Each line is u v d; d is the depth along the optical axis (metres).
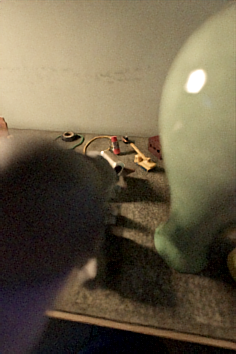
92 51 0.475
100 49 0.470
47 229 0.052
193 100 0.094
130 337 0.664
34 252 0.052
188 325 0.230
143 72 0.496
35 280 0.069
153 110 0.574
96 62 0.494
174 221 0.235
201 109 0.091
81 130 0.670
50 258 0.057
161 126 0.140
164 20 0.411
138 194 0.416
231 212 0.126
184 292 0.259
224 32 0.082
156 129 0.623
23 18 0.443
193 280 0.272
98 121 0.631
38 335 0.792
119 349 0.633
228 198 0.113
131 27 0.428
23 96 0.599
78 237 0.060
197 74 0.091
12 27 0.460
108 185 0.203
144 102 0.558
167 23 0.414
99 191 0.071
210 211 0.142
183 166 0.124
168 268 0.285
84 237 0.064
